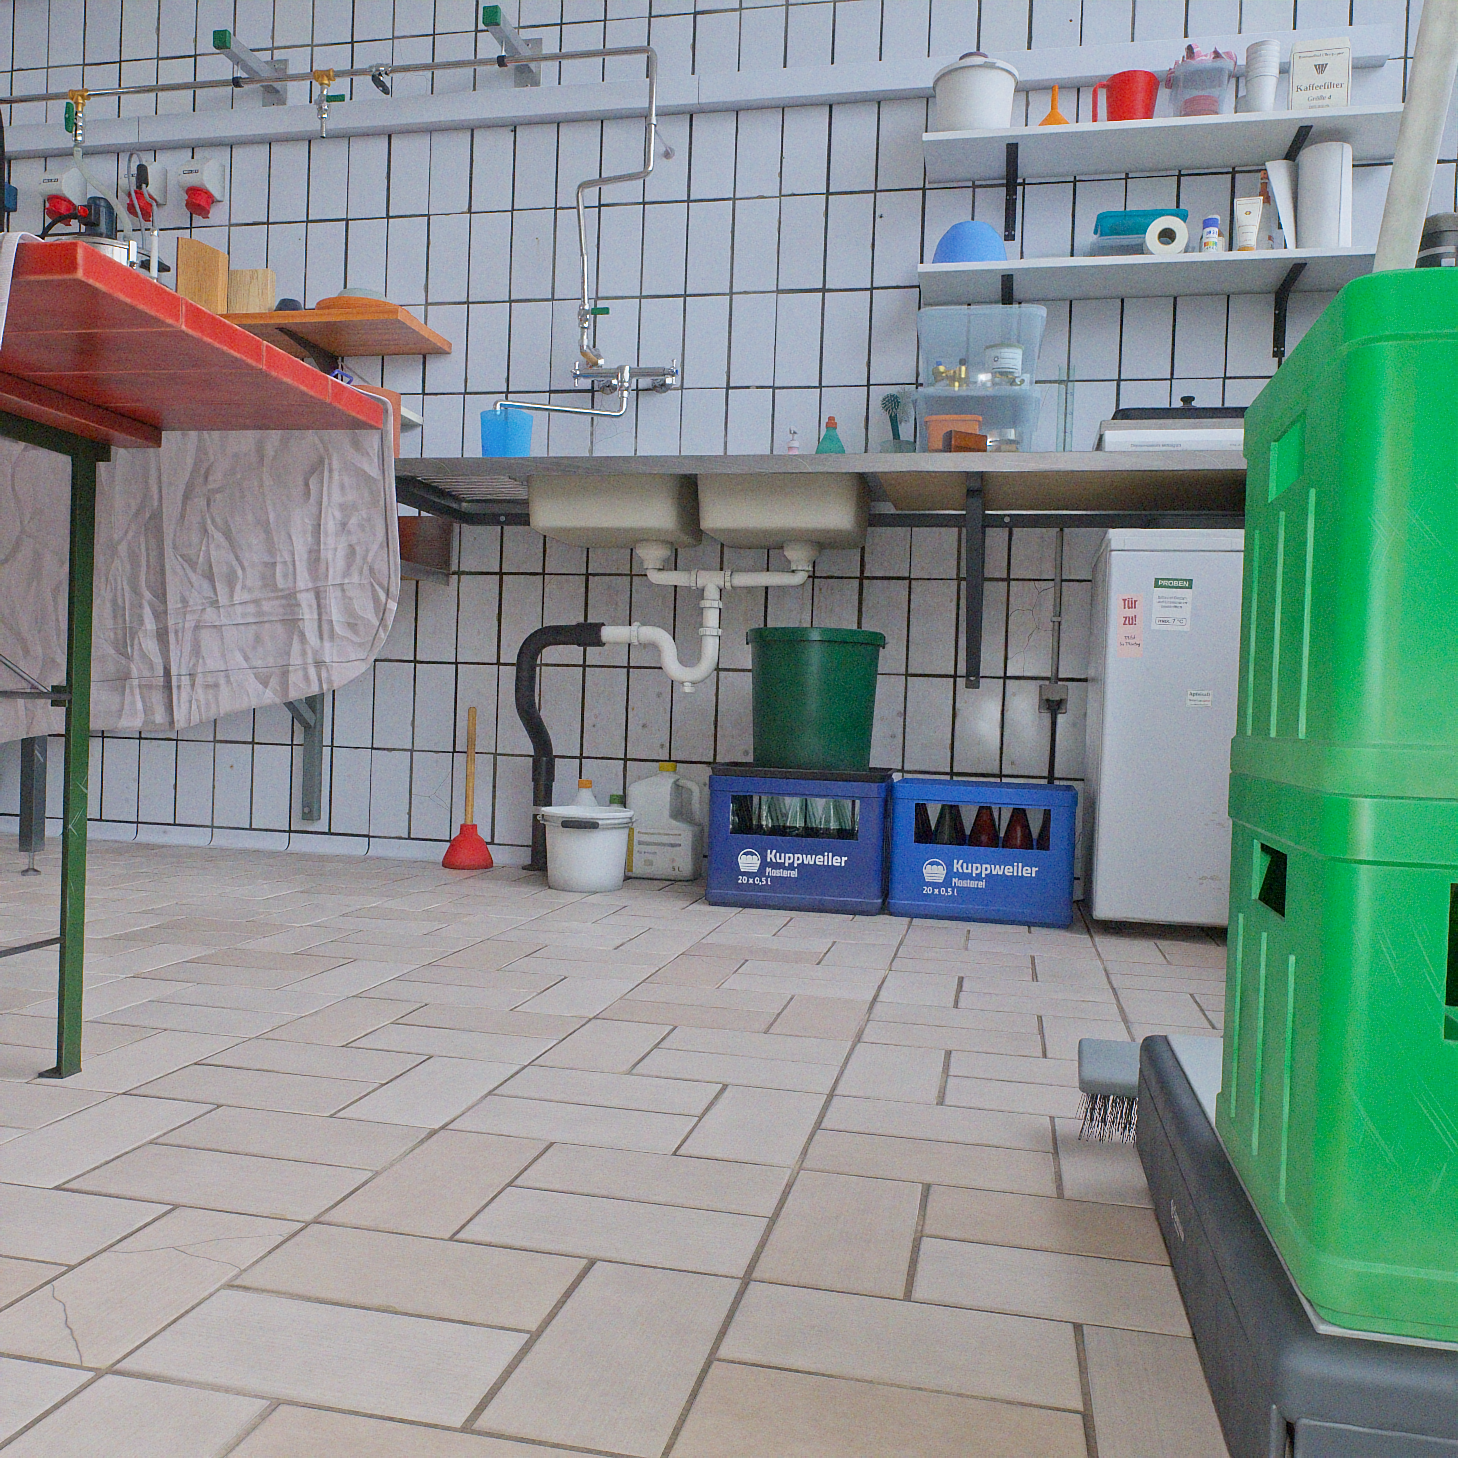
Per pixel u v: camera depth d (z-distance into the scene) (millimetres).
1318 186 2892
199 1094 1397
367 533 1433
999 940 2548
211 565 1467
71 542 1454
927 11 3255
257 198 3663
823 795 2810
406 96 3498
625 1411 796
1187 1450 775
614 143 3435
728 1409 803
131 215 3751
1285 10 3074
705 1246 1046
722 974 2127
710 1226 1087
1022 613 3219
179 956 2121
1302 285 3021
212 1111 1347
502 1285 963
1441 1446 592
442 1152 1242
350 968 2074
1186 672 2567
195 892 2806
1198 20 3116
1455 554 599
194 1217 1069
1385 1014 607
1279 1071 708
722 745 3387
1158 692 2579
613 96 3371
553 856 3029
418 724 3572
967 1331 916
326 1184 1151
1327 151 2883
